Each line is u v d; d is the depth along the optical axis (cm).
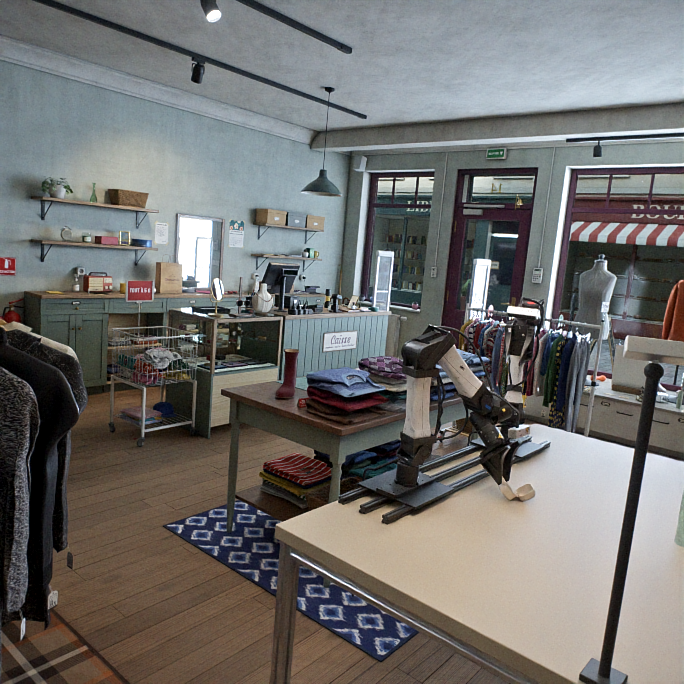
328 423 256.1
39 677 200.1
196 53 464.9
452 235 720.5
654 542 152.1
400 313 771.5
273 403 280.6
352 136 705.1
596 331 569.9
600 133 530.0
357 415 270.3
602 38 366.3
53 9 397.1
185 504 339.7
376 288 634.6
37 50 484.3
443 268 727.0
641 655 106.4
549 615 116.3
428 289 742.3
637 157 581.6
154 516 322.1
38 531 159.8
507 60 420.5
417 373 159.4
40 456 157.8
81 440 427.4
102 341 541.0
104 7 385.7
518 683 105.7
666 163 565.8
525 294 662.4
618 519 164.4
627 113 512.5
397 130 664.0
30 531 160.8
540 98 508.4
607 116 522.9
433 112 589.6
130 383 428.1
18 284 512.8
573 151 620.1
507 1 326.0
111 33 435.6
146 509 329.4
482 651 109.0
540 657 103.5
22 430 140.5
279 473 309.0
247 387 307.1
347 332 562.0
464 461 194.8
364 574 126.5
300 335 514.8
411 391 162.7
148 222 596.4
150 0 367.6
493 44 392.0
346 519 150.2
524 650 105.0
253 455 427.1
